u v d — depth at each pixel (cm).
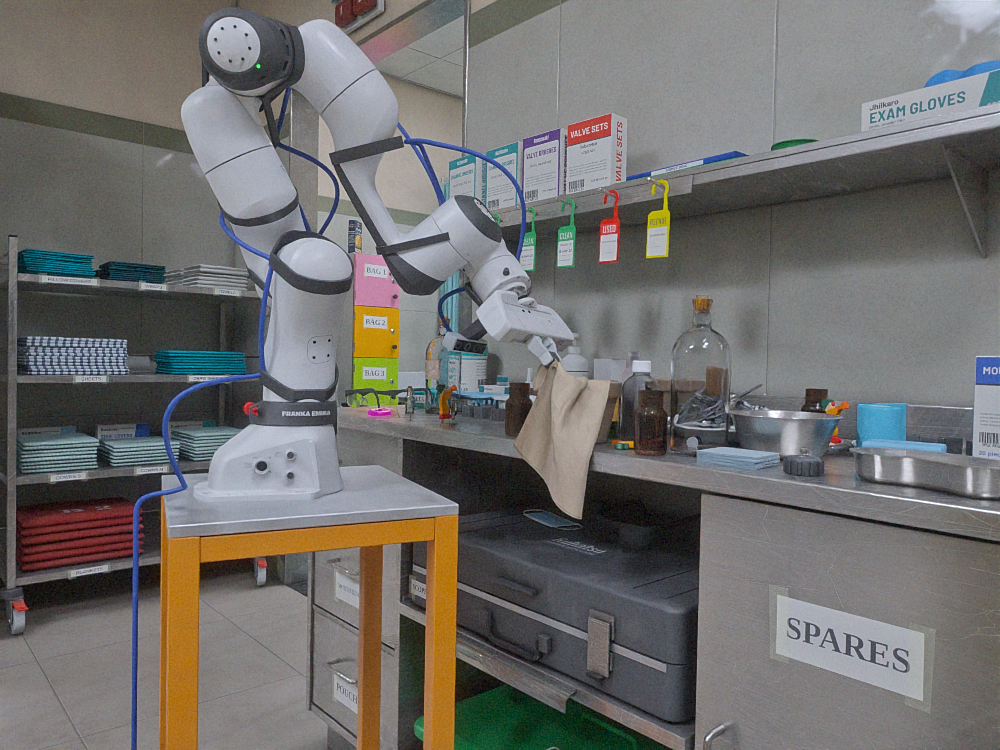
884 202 129.2
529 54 197.7
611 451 107.8
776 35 144.5
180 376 285.6
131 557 280.2
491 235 115.0
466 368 198.7
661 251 132.2
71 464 266.8
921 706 75.4
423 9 235.5
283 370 110.1
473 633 132.6
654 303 166.6
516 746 138.3
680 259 161.3
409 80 509.6
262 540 94.6
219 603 286.2
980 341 118.1
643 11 169.0
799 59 140.9
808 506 83.2
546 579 117.9
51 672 222.3
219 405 345.5
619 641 106.6
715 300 154.7
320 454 110.9
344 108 105.4
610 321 176.3
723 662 92.7
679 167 136.8
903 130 104.5
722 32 153.5
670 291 163.3
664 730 99.5
